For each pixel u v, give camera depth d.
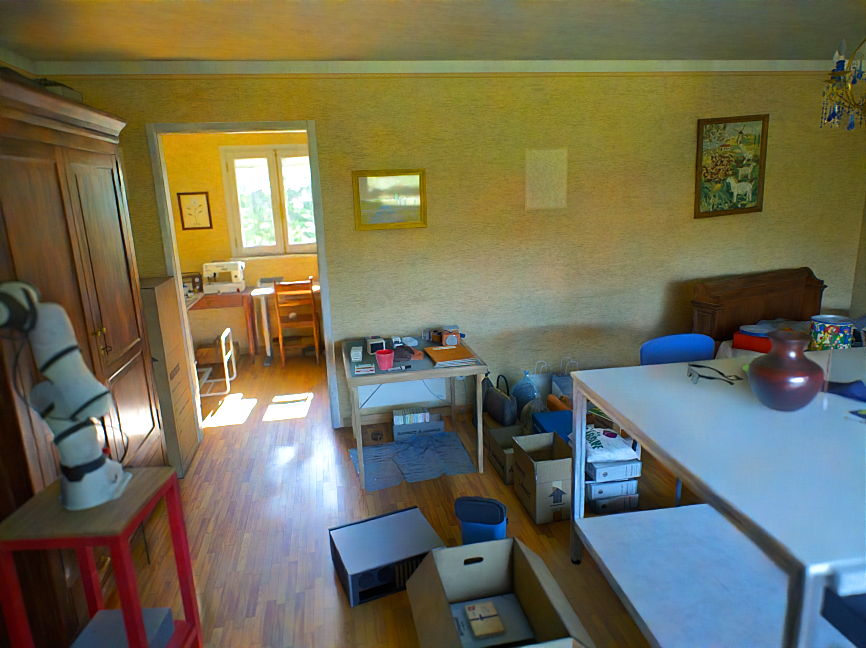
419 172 3.849
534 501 2.874
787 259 4.580
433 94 3.786
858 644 1.773
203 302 5.591
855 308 4.749
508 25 2.981
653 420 1.895
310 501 3.195
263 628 2.275
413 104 3.776
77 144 2.450
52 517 1.711
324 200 3.806
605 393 2.152
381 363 3.221
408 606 2.363
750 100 4.218
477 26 2.976
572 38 3.307
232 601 2.434
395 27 2.933
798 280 4.262
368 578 2.380
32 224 2.020
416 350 3.496
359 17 2.738
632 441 3.325
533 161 4.013
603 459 2.942
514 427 3.603
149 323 3.268
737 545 2.298
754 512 1.357
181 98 3.512
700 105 4.153
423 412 3.934
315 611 2.356
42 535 1.632
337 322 4.005
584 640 1.854
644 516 2.521
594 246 4.242
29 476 1.868
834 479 1.488
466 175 3.947
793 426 1.808
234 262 5.740
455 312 4.153
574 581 2.470
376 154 3.803
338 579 2.544
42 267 2.066
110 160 2.826
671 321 4.507
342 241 3.888
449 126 3.852
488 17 2.824
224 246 5.931
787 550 1.218
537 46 3.466
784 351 1.872
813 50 3.903
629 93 4.034
